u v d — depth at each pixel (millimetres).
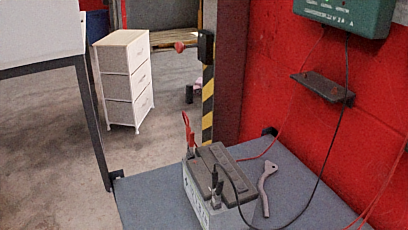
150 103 2337
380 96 394
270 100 701
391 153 388
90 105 1212
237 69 775
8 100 2484
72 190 1488
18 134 1954
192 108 2444
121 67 1817
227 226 409
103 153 1365
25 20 892
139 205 490
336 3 376
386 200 405
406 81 344
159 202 500
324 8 402
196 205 451
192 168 446
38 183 1503
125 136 2023
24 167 1616
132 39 1828
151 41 3967
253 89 769
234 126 877
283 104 653
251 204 405
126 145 1924
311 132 574
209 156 475
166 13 4499
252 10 692
